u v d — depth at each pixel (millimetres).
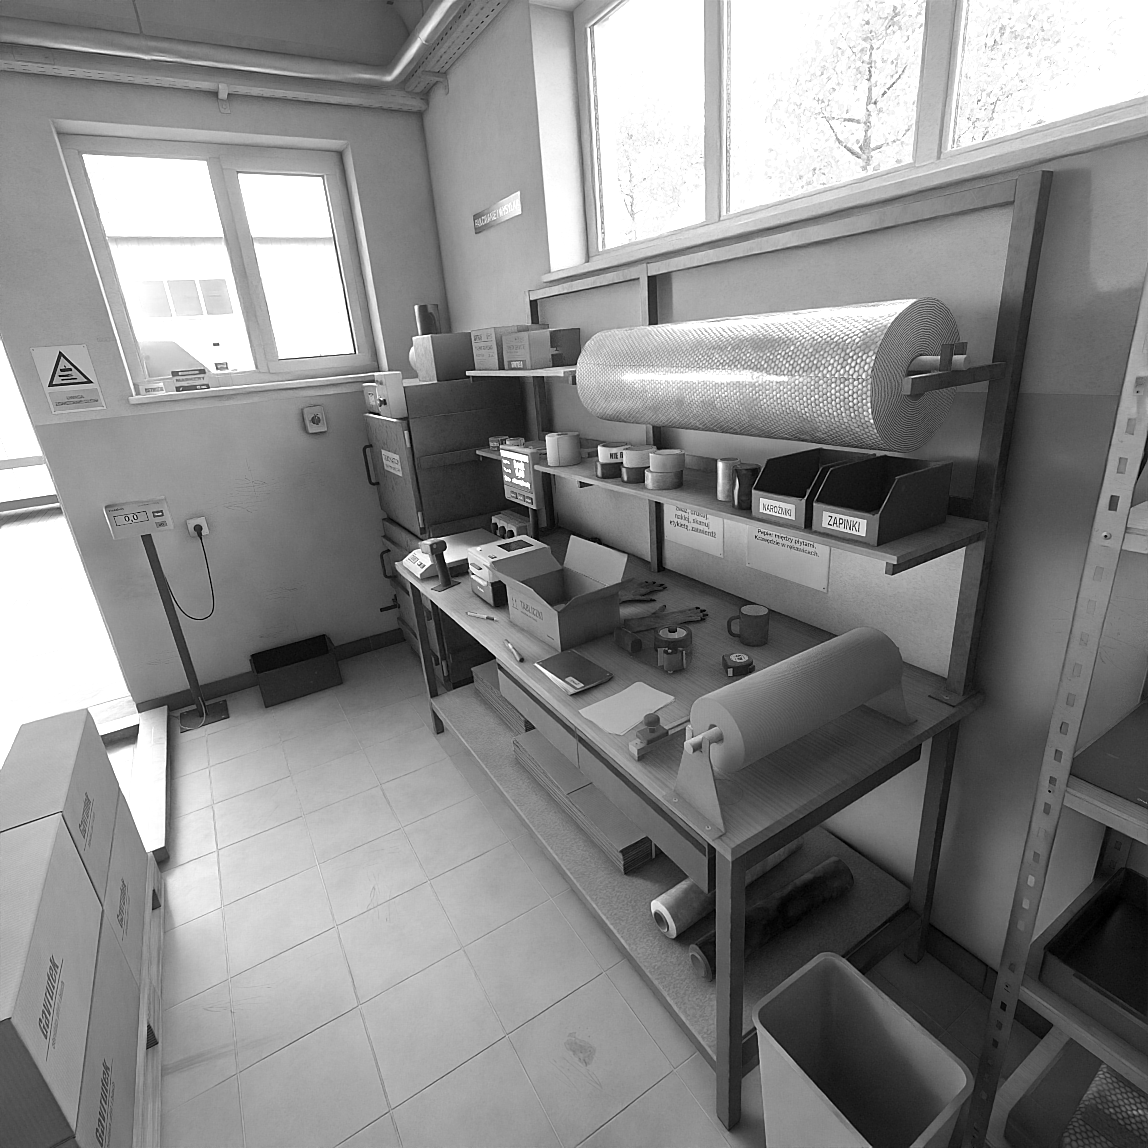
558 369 2099
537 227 2592
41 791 1561
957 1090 1133
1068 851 1383
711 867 1221
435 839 2326
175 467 3098
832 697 1184
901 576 1526
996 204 1157
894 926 1651
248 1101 1545
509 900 2045
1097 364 1135
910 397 1185
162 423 3025
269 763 2852
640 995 1717
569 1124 1447
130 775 2849
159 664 3280
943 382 1111
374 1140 1448
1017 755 1428
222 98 2824
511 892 2074
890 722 1377
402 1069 1587
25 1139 1067
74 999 1264
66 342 2771
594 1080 1529
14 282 2637
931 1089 1187
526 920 1969
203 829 2475
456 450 2906
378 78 2953
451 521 2977
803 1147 1209
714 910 1718
